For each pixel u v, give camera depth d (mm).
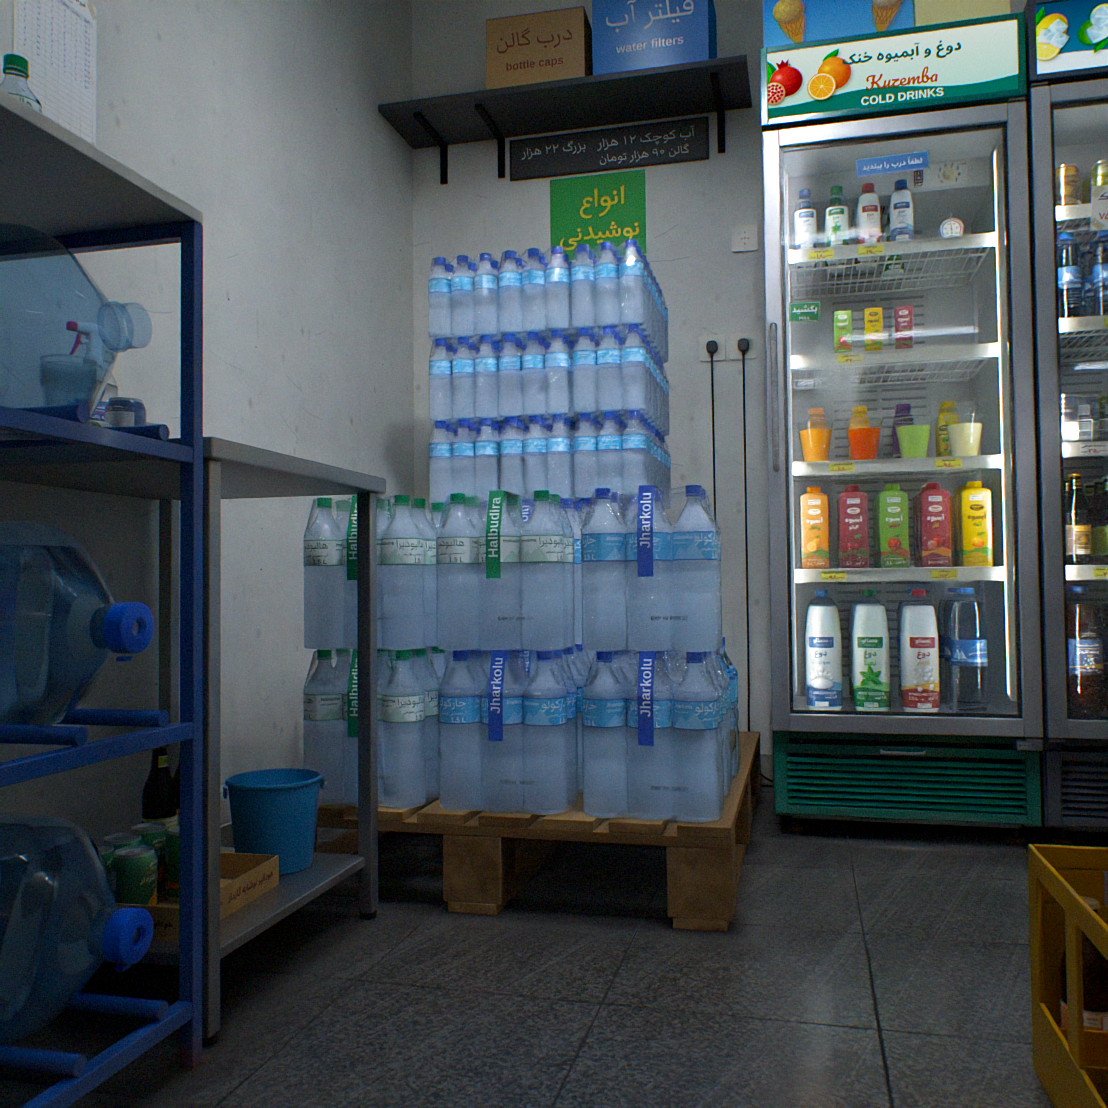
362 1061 1343
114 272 1986
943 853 2334
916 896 2019
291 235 2681
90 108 1924
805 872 2193
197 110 2271
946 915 1902
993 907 1946
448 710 1987
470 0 3501
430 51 3532
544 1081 1285
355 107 3085
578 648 2251
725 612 3221
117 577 1978
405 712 2010
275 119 2610
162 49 2149
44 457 1464
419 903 2008
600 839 1883
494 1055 1357
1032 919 1296
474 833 1944
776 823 2640
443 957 1714
